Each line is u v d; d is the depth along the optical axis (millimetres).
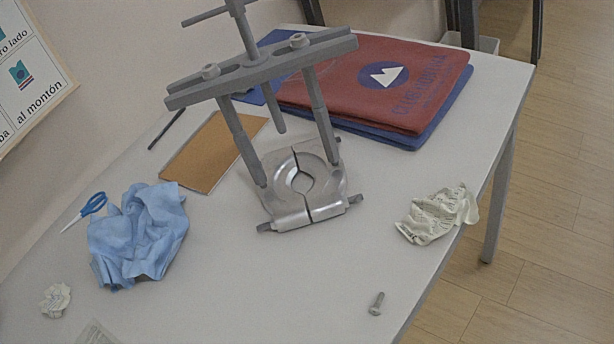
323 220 614
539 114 1680
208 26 979
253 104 879
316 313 509
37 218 751
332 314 503
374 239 568
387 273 525
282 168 687
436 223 552
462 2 850
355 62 830
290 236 608
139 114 905
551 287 1134
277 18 1159
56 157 758
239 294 557
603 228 1203
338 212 598
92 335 553
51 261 698
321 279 544
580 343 969
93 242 629
